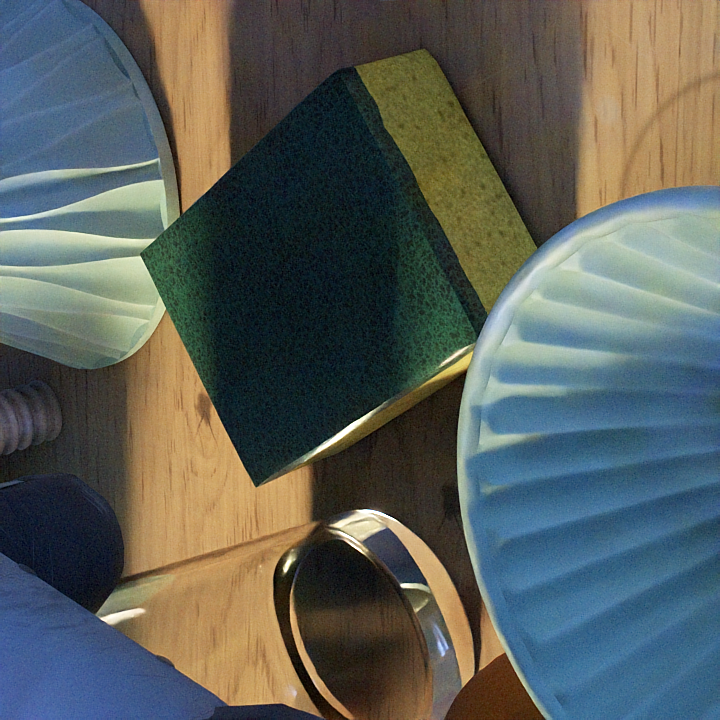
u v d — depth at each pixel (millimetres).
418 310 408
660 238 298
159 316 535
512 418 331
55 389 594
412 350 414
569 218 411
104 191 511
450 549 467
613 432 336
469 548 338
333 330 432
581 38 397
